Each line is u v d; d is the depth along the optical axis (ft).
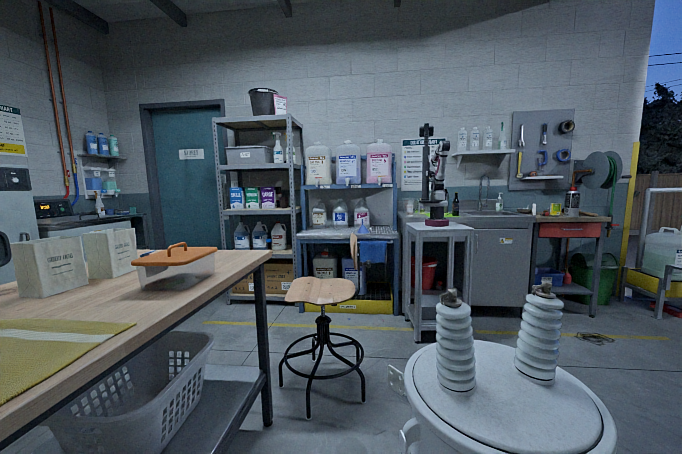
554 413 2.142
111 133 10.746
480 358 2.813
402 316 8.373
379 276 10.329
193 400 3.818
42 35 8.513
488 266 7.884
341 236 8.259
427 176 6.757
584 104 8.825
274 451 4.159
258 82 9.857
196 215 11.163
